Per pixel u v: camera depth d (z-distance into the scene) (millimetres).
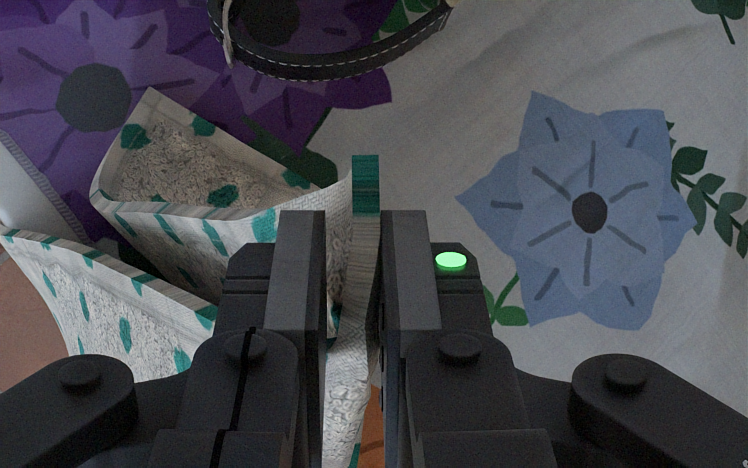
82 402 108
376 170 154
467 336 119
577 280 374
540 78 379
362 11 363
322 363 142
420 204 361
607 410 108
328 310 169
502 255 367
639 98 390
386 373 128
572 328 372
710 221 393
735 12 408
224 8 321
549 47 382
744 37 408
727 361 389
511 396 111
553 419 115
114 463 110
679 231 388
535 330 368
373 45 328
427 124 365
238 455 93
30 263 310
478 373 115
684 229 389
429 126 365
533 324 368
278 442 95
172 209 234
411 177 361
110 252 331
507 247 368
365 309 148
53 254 282
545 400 119
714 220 393
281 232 148
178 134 336
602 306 376
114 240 331
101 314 260
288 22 355
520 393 111
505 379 114
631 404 109
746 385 390
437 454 94
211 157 338
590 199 379
